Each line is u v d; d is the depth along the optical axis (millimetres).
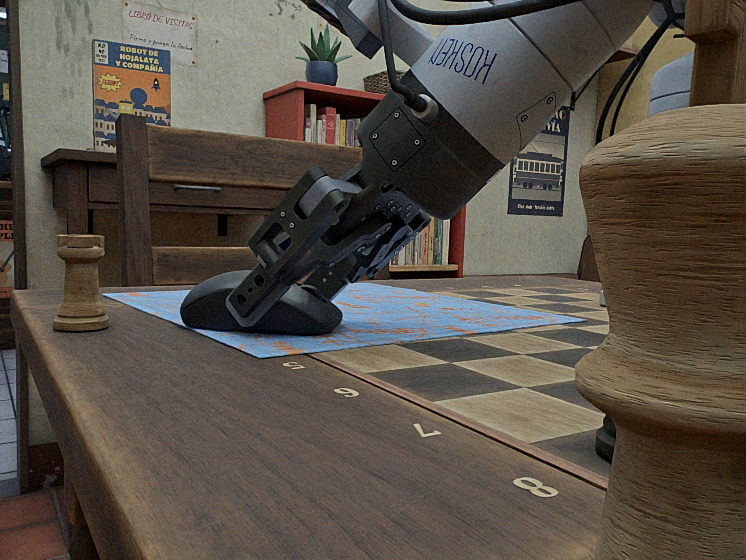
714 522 53
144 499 159
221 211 1670
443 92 313
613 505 59
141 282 775
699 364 51
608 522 60
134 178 778
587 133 2958
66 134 1800
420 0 2389
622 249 54
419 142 319
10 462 2047
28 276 1785
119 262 1908
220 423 217
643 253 52
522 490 172
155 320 419
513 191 2744
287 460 187
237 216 2090
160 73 1586
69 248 366
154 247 796
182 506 156
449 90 312
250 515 152
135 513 152
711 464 53
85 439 203
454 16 278
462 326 432
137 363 299
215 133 846
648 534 55
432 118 314
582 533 149
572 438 215
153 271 793
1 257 3582
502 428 223
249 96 2071
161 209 1588
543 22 297
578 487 175
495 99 308
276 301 359
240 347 336
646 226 51
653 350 54
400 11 297
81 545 530
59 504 1766
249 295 352
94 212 1858
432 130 317
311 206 311
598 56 311
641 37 2771
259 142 879
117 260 1905
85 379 269
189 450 192
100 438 200
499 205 2710
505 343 381
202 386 263
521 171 2757
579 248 3012
